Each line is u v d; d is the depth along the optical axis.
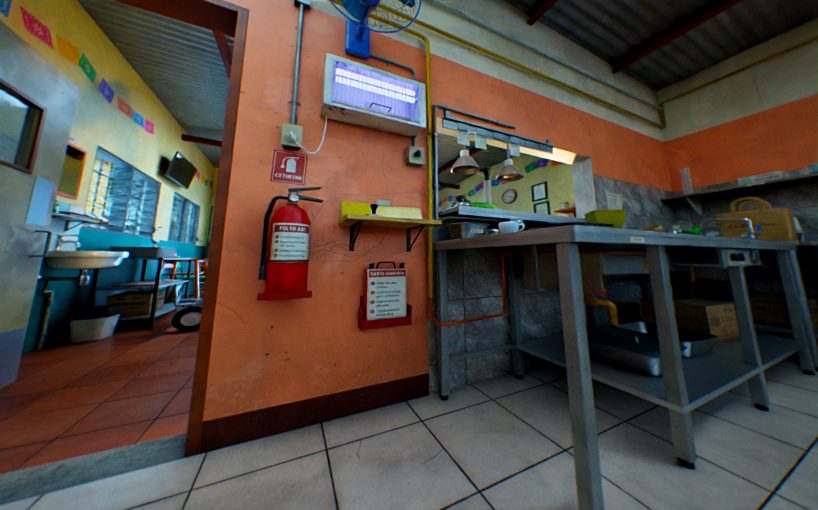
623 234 0.707
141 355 1.636
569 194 3.376
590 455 0.572
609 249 0.968
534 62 1.820
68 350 1.730
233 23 1.084
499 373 1.325
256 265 0.939
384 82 1.169
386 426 0.935
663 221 2.300
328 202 1.079
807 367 1.342
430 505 0.635
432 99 1.389
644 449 0.819
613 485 0.689
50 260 1.608
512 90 1.678
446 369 1.127
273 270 0.842
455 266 1.302
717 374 0.972
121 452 0.813
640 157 2.285
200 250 4.760
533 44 1.845
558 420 0.967
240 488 0.684
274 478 0.715
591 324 1.616
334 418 0.977
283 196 0.922
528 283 1.225
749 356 1.060
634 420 0.965
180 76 2.628
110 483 0.700
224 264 0.899
